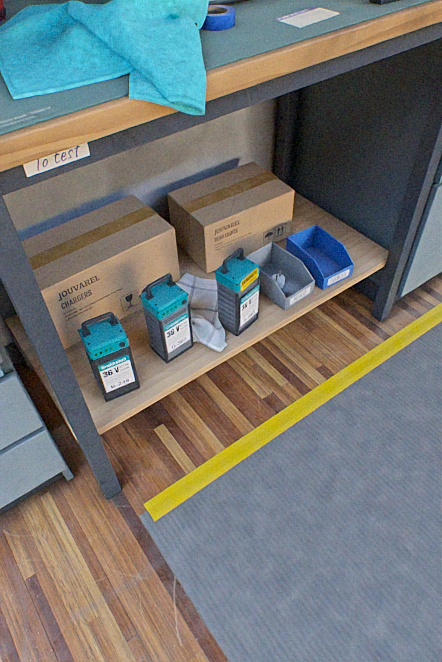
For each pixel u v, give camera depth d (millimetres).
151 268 1240
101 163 1260
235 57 656
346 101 1322
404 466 1214
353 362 1440
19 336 1253
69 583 1062
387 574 1050
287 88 770
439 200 1261
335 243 1361
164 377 1150
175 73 594
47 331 760
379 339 1496
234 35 715
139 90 590
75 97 587
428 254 1424
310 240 1433
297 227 1521
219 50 676
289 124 1488
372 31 750
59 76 623
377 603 1014
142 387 1132
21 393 904
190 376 1153
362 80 1250
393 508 1145
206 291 1330
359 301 1608
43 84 607
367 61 839
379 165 1329
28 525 1150
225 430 1302
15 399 904
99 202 1325
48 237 1199
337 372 1418
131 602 1033
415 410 1320
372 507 1148
